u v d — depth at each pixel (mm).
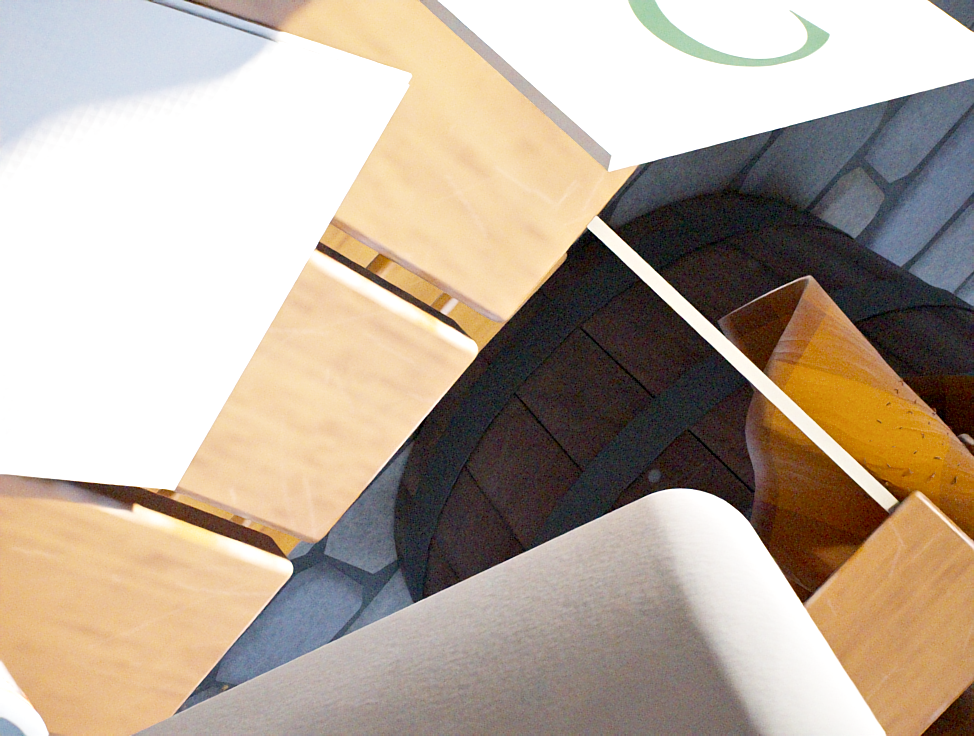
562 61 258
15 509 397
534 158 422
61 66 335
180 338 391
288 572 461
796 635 91
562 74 255
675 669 90
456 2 265
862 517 875
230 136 366
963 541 813
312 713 109
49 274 361
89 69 339
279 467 436
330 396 431
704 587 96
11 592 411
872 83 267
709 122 252
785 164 1756
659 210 1688
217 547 441
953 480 843
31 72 332
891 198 1900
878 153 1832
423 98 392
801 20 277
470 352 450
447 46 387
